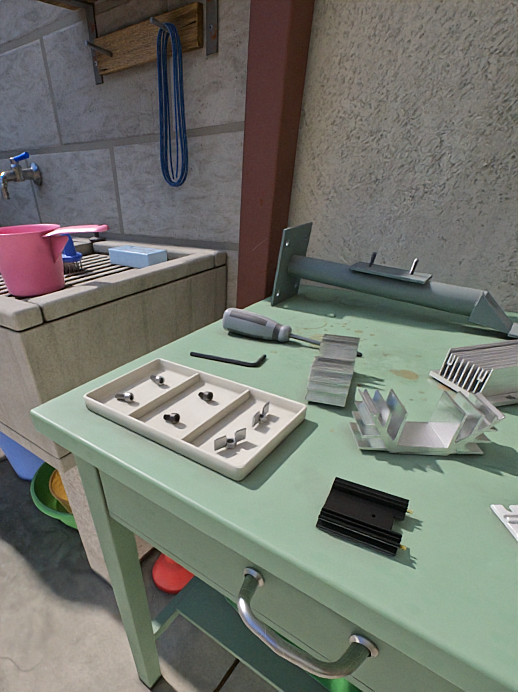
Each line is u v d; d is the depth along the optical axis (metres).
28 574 1.117
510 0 0.447
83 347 0.639
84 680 0.874
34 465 1.389
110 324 0.664
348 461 0.309
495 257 0.564
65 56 0.865
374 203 0.625
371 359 0.463
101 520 0.493
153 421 0.365
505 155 0.510
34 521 1.288
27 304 0.554
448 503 0.266
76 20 0.809
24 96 1.003
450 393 0.389
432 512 0.260
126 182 0.927
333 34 0.560
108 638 0.952
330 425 0.352
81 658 0.915
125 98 0.820
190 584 0.853
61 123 0.966
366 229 0.651
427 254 0.613
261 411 0.371
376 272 0.545
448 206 0.569
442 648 0.191
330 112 0.605
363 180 0.620
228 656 0.902
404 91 0.541
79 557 1.158
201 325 0.868
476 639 0.191
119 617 0.996
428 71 0.518
